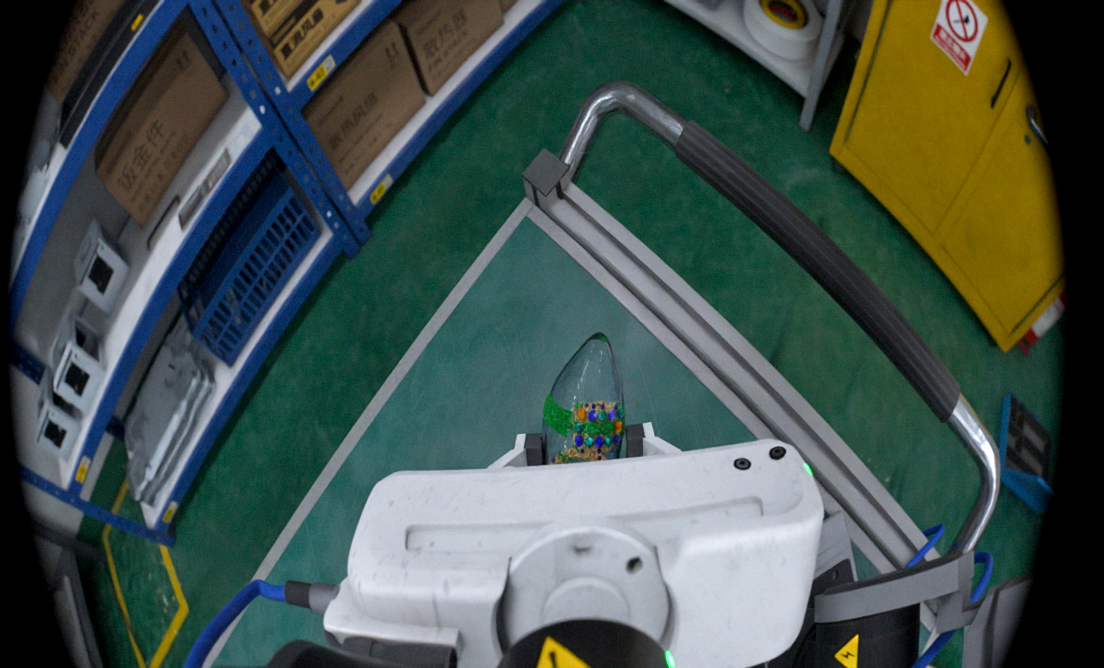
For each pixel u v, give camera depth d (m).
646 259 0.397
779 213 0.347
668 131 0.393
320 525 0.378
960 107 0.820
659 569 0.159
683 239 1.416
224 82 1.228
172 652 1.229
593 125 0.429
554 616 0.164
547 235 0.429
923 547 0.275
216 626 0.135
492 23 1.630
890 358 0.310
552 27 1.797
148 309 0.990
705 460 0.205
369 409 0.404
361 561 0.173
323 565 0.366
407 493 0.212
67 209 0.918
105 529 1.439
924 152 1.018
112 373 0.950
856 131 1.215
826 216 1.362
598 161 1.550
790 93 1.534
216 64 1.225
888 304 0.307
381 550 0.178
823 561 0.294
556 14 1.822
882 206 1.338
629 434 0.256
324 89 1.291
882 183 1.233
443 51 1.531
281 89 1.071
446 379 0.402
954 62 0.766
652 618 0.164
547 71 1.718
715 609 0.152
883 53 0.967
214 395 1.385
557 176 0.418
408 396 0.402
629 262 0.399
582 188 1.526
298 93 1.123
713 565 0.148
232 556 1.322
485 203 1.567
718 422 0.355
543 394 0.385
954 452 1.045
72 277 1.018
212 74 1.096
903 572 0.150
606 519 0.162
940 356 1.145
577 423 0.241
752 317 1.306
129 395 1.415
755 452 0.203
